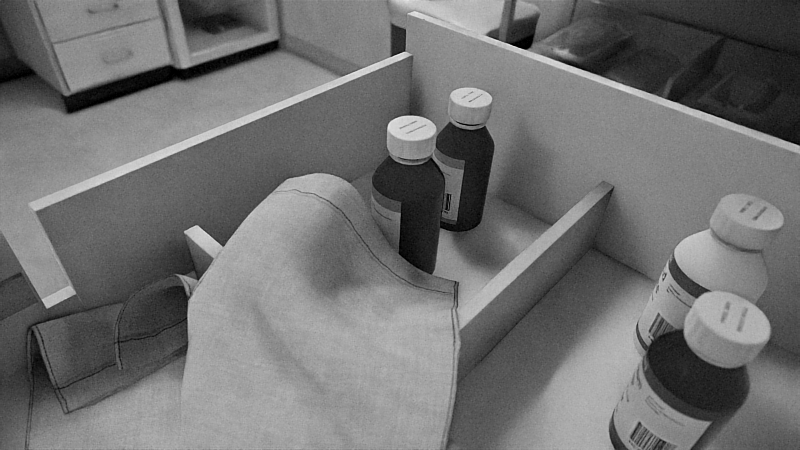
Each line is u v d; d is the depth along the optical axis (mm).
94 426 362
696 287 362
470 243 526
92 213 386
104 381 389
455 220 525
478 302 368
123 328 394
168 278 392
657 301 400
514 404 394
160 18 2430
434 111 590
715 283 354
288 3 2781
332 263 382
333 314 364
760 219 337
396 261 433
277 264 361
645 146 444
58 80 2246
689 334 296
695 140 415
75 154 2133
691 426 309
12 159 2091
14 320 380
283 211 381
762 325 284
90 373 391
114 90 2476
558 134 496
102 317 415
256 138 467
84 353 397
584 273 500
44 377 393
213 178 452
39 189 1954
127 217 409
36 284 1606
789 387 414
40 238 1758
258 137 468
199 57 2616
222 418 316
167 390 387
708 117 406
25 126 2278
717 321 285
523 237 536
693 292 365
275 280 356
